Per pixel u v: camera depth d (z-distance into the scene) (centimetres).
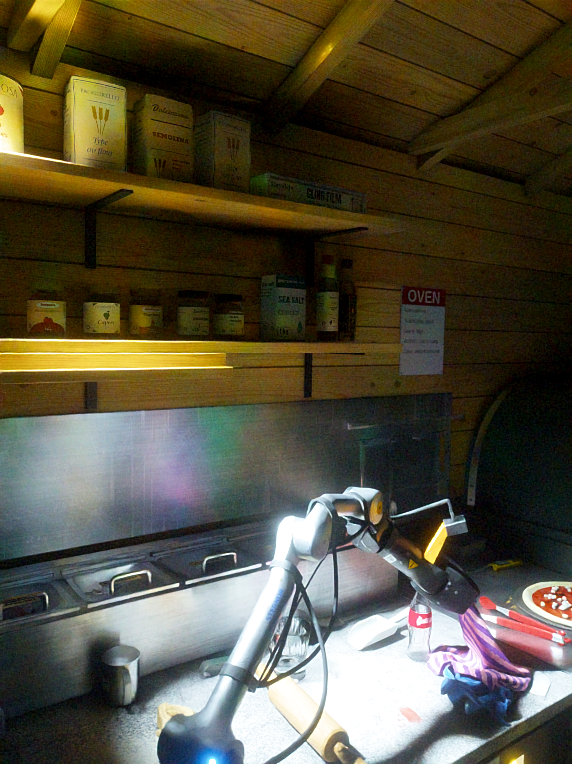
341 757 98.7
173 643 130.9
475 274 222.1
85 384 143.5
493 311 229.5
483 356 227.9
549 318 250.9
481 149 209.6
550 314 251.2
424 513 213.9
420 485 211.8
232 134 142.0
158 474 155.0
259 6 135.3
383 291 196.4
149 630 127.4
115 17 130.5
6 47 132.2
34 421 136.9
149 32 136.0
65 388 140.9
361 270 190.4
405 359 203.7
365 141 191.6
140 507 152.8
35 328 121.6
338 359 187.5
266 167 168.1
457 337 218.7
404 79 167.7
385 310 197.5
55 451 140.0
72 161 122.8
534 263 242.4
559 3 152.5
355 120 180.5
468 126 178.9
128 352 121.8
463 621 130.8
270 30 142.3
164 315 153.7
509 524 203.5
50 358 111.9
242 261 165.7
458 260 216.3
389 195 195.1
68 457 141.7
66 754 103.0
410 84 170.2
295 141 173.0
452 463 221.7
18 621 112.6
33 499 137.9
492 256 227.0
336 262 184.5
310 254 177.4
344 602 158.7
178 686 123.5
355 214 153.1
